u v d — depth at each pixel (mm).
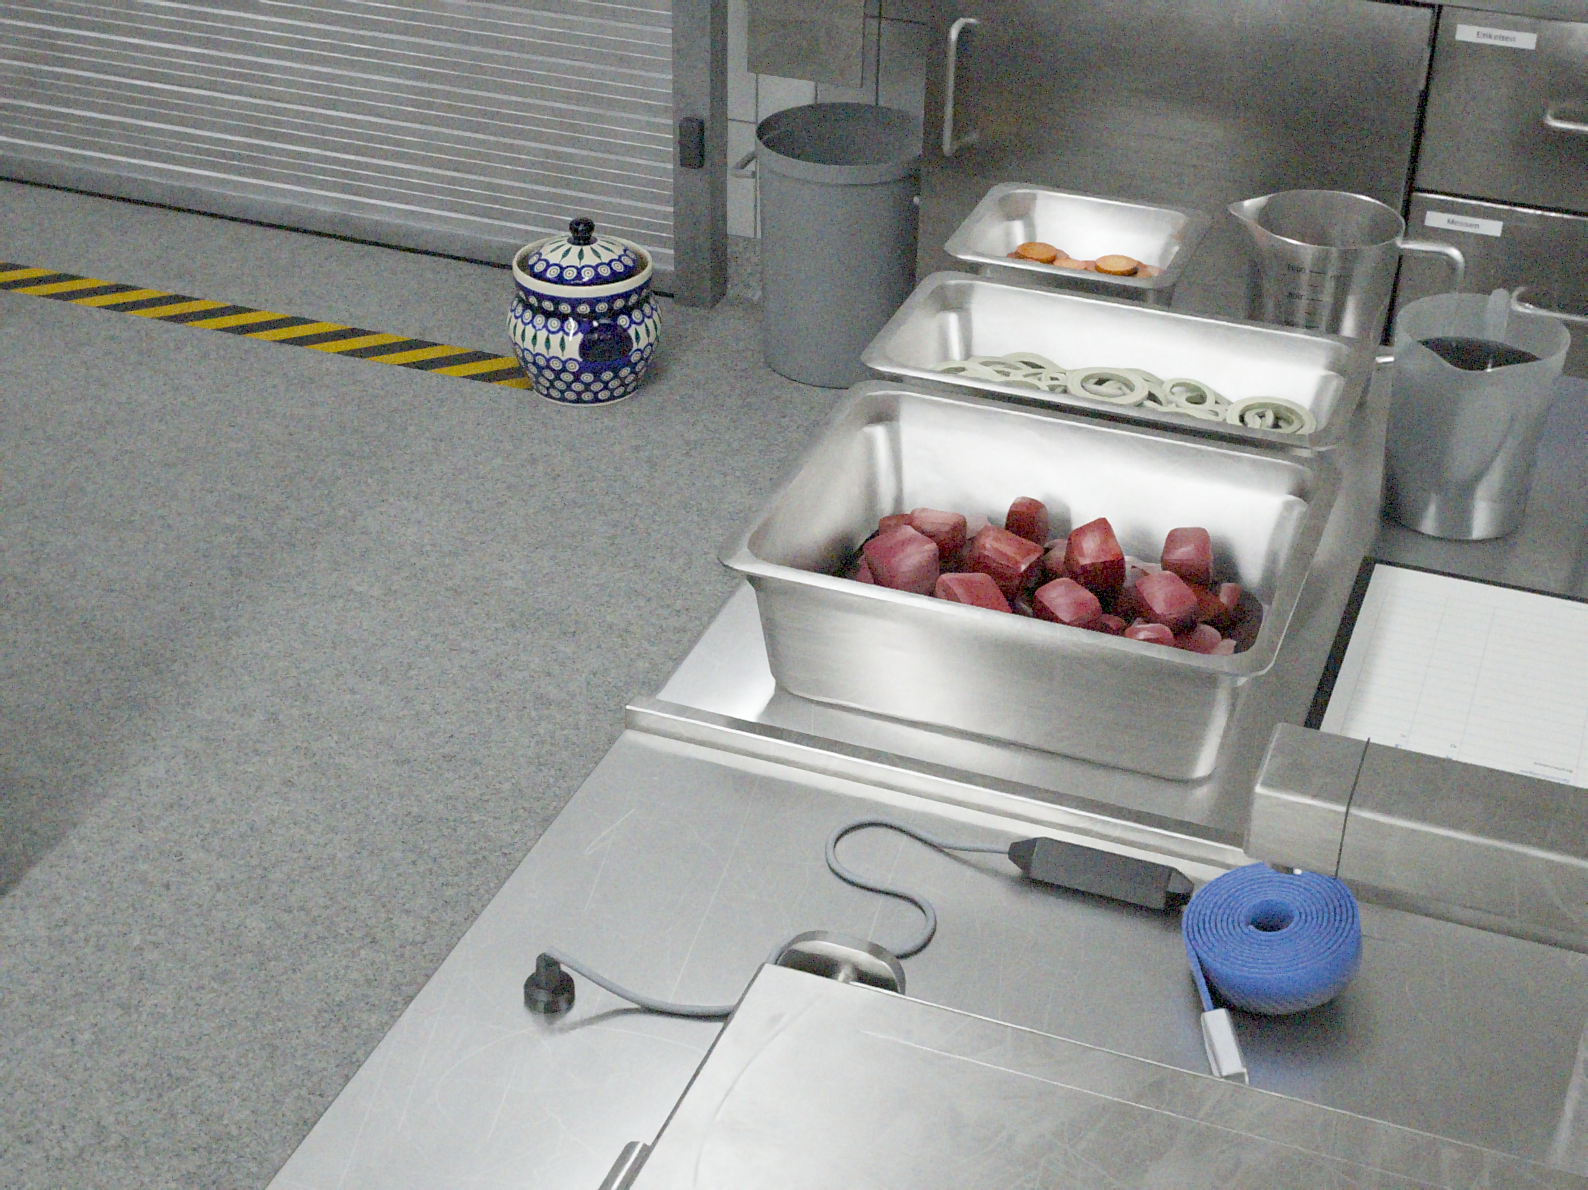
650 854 1305
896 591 1354
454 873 2737
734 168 3773
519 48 3985
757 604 1417
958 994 1210
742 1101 1047
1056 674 1350
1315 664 1481
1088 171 3022
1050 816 1332
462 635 3172
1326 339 1652
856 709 1430
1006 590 1456
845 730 1410
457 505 3474
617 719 3010
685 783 1362
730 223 4058
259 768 2906
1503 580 1572
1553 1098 1153
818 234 3676
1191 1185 1009
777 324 3811
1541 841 1061
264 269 4185
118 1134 2371
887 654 1388
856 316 3749
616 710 3027
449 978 1214
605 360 3676
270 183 4306
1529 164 2842
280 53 4160
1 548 3346
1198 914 1220
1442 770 1107
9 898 2685
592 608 3236
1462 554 1600
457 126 4102
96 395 3757
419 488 3516
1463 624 1515
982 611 1337
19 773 2889
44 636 3153
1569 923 1068
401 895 2701
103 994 2549
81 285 4112
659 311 3754
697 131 3883
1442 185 2892
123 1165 2335
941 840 1310
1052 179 3045
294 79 4174
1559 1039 1189
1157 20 2896
